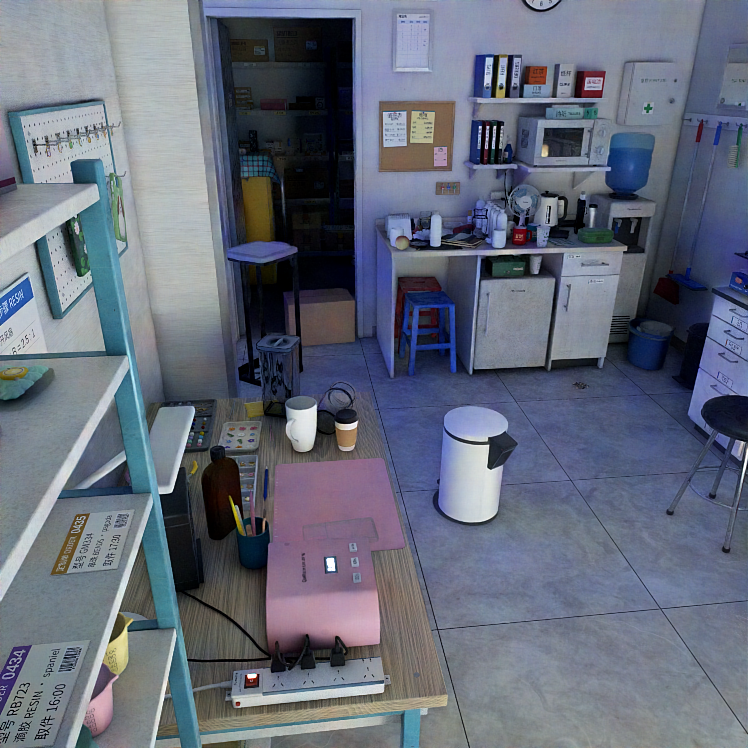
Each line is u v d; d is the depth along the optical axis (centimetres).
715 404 251.1
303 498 156.4
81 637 57.2
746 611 224.7
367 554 124.2
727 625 218.9
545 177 427.9
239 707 104.4
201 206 198.5
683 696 193.7
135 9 174.7
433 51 387.5
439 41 385.6
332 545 126.6
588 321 395.3
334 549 125.5
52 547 68.1
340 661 107.9
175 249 203.1
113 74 178.7
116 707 75.5
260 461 171.6
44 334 122.0
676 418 351.9
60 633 57.6
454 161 416.4
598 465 309.0
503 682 198.0
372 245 433.2
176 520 120.2
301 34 596.3
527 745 179.4
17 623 58.6
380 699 106.1
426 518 271.5
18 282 110.4
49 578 63.9
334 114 623.3
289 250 368.0
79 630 57.9
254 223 533.1
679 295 435.7
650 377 400.0
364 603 114.4
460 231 395.1
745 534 262.6
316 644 114.2
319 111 620.7
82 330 143.2
